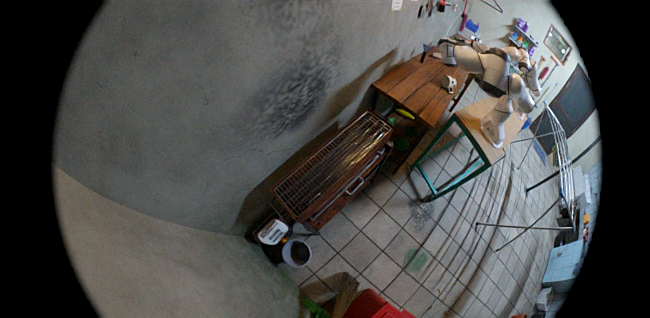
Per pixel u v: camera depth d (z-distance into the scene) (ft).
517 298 1.962
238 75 1.220
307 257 3.916
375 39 2.124
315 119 2.588
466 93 6.527
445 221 4.074
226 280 1.691
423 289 3.276
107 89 0.337
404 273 3.569
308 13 1.186
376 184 4.712
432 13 2.470
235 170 1.997
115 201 0.688
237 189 2.271
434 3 2.244
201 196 1.757
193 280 1.156
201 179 1.615
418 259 3.695
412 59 3.522
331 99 2.517
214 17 0.700
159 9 0.345
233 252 2.514
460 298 2.884
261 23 0.998
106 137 0.469
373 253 3.895
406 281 3.459
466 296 2.861
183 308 0.725
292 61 1.529
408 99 2.836
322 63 1.838
